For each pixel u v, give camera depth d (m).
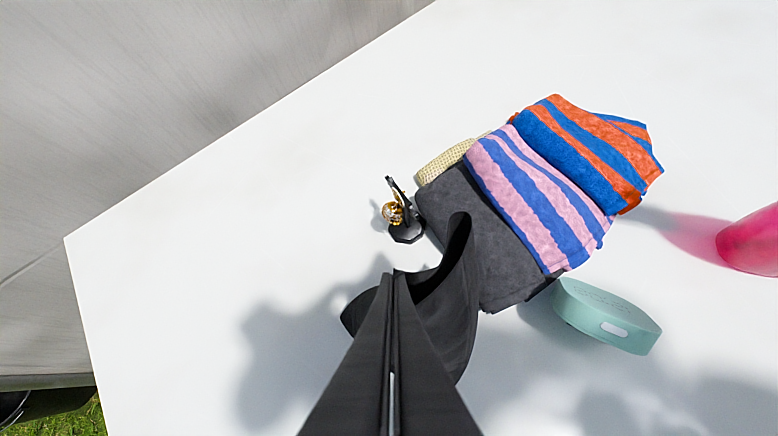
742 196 0.392
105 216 0.530
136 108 0.575
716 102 0.461
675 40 0.530
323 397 0.056
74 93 0.505
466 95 0.540
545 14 0.611
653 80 0.497
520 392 0.330
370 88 0.584
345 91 0.590
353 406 0.053
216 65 0.612
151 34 0.516
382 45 0.639
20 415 0.957
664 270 0.365
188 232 0.489
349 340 0.379
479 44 0.597
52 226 0.618
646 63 0.515
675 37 0.533
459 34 0.620
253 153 0.549
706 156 0.424
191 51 0.569
